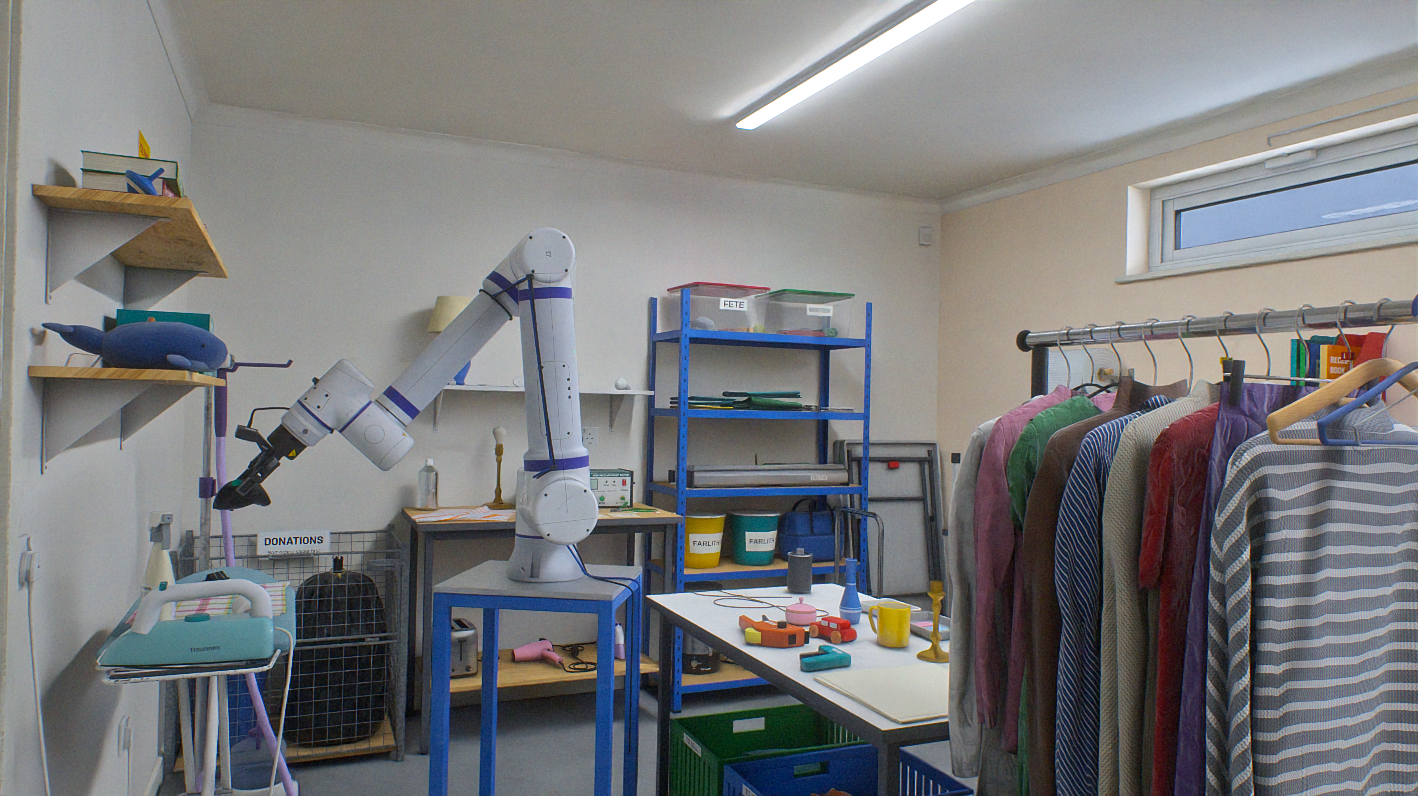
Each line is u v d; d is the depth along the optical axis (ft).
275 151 12.892
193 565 12.414
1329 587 4.031
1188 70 10.436
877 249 16.836
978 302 16.381
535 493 7.330
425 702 11.933
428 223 13.711
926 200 17.059
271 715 12.852
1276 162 11.790
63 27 5.669
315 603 11.691
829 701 6.109
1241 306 11.827
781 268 16.056
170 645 5.417
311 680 11.548
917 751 12.442
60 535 5.901
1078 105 11.705
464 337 7.595
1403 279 10.104
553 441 7.326
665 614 8.794
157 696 10.547
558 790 10.936
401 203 13.559
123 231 5.584
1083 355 13.184
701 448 15.474
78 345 5.318
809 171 15.275
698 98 11.762
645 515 13.232
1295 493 3.924
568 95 11.758
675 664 13.749
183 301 12.093
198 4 9.260
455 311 13.145
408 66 10.858
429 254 13.719
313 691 11.332
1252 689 4.022
